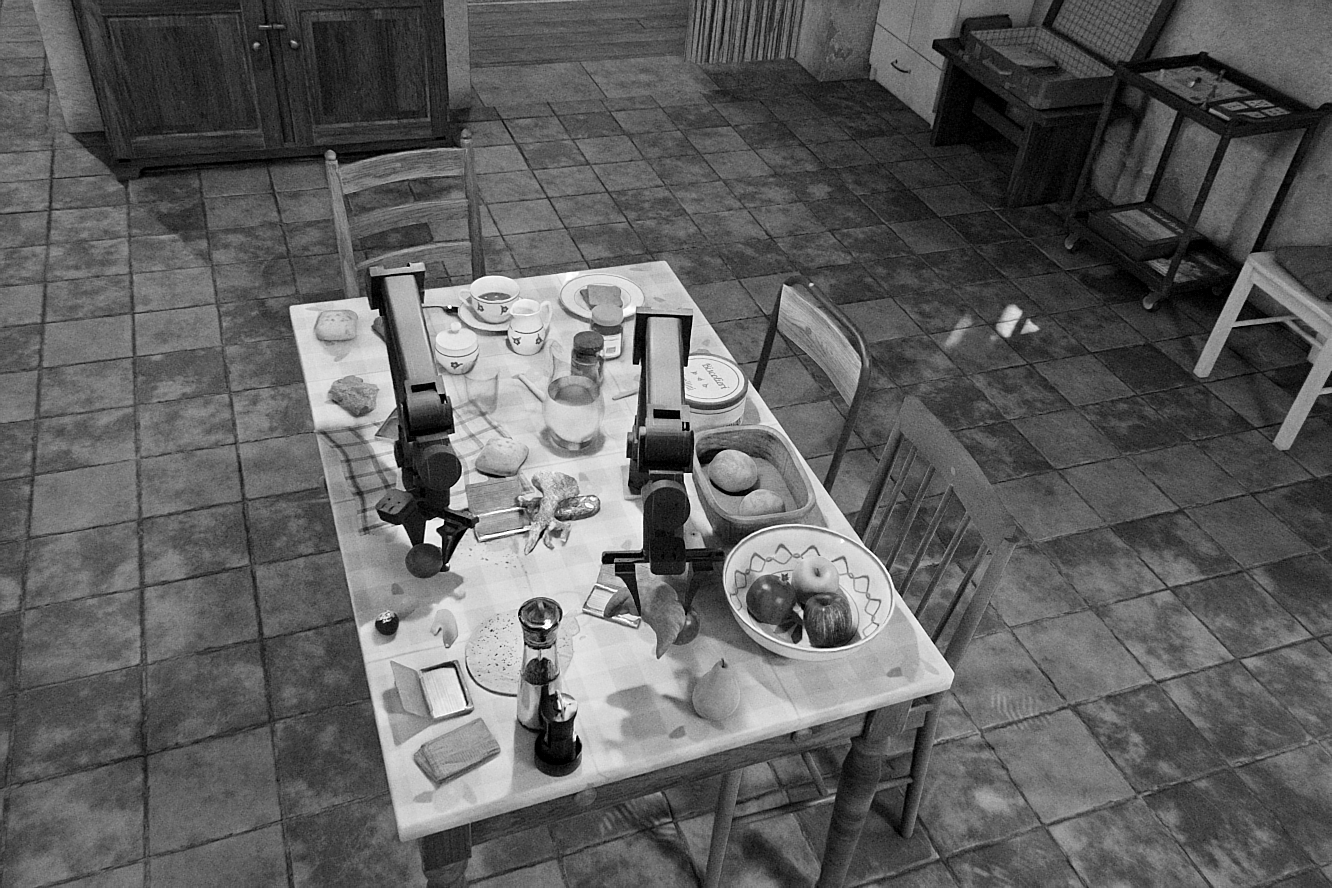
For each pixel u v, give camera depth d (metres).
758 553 1.891
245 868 2.272
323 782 2.431
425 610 1.806
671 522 1.509
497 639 1.767
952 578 3.050
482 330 2.432
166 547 2.927
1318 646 2.963
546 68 5.614
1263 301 4.265
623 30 6.112
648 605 1.632
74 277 3.854
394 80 4.506
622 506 2.031
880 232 4.551
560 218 4.451
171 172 4.479
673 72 5.701
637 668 1.747
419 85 4.555
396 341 1.783
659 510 1.504
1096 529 3.255
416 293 1.820
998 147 5.275
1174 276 4.051
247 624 2.749
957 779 2.555
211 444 3.248
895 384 3.742
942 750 2.613
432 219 2.966
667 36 6.086
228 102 4.340
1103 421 3.659
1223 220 4.376
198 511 3.036
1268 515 3.355
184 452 3.219
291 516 3.046
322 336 2.344
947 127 5.184
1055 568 3.116
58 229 4.084
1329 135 3.915
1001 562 1.939
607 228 4.410
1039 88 4.437
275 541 2.970
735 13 5.608
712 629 1.820
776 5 5.646
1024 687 2.777
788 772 2.533
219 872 2.262
